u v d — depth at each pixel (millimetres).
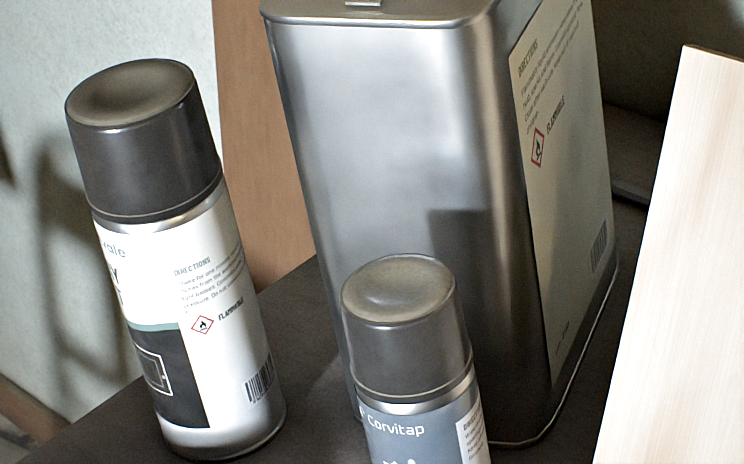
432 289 632
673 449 671
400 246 716
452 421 652
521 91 683
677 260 663
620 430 690
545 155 723
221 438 785
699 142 651
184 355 755
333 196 713
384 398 643
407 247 715
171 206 710
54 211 1782
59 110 1635
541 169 719
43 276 1911
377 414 652
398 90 665
